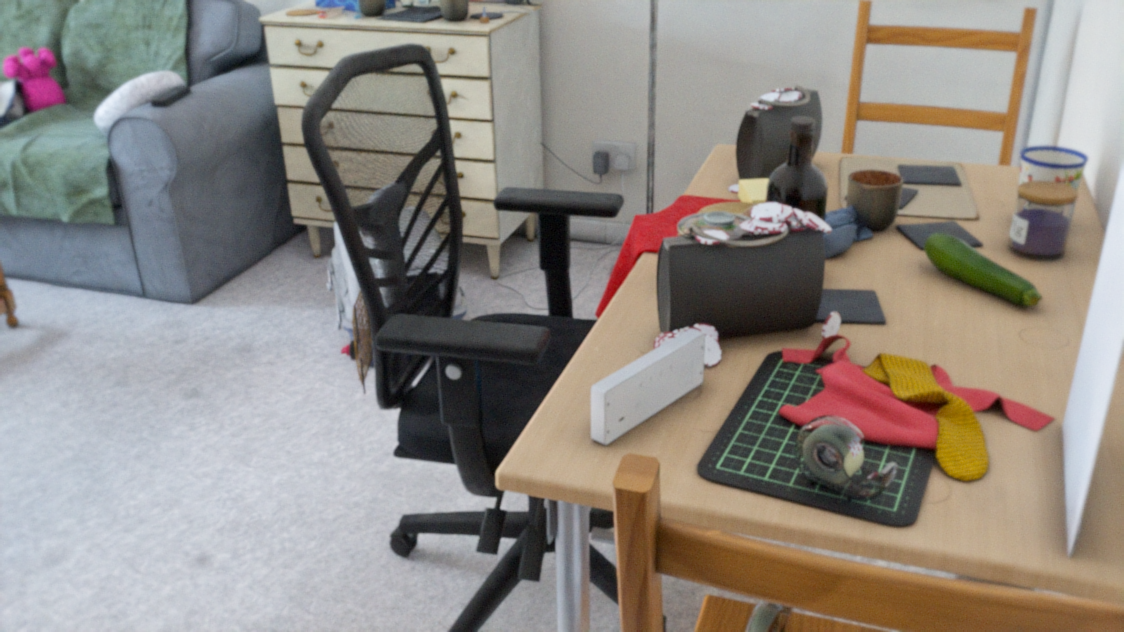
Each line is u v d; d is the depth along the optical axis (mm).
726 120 3304
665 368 1164
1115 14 1919
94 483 2371
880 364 1254
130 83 3155
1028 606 700
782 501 1025
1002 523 988
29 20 3590
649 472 751
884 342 1320
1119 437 1115
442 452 1683
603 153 3430
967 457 1071
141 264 3203
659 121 3376
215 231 3271
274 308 3186
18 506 2297
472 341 1478
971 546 958
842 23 3068
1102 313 979
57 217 3173
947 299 1430
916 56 3042
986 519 994
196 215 3177
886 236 1639
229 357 2905
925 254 1572
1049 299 1423
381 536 2178
